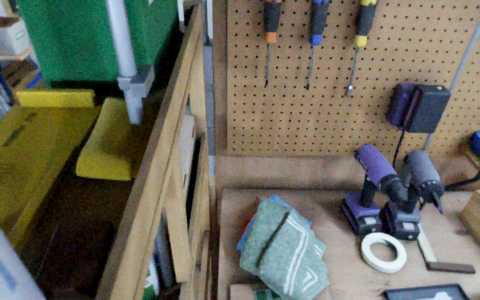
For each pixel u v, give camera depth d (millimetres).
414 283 846
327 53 795
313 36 736
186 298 561
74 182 342
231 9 730
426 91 755
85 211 312
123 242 233
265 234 853
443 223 1006
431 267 868
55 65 458
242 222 987
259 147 966
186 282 568
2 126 407
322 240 945
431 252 915
